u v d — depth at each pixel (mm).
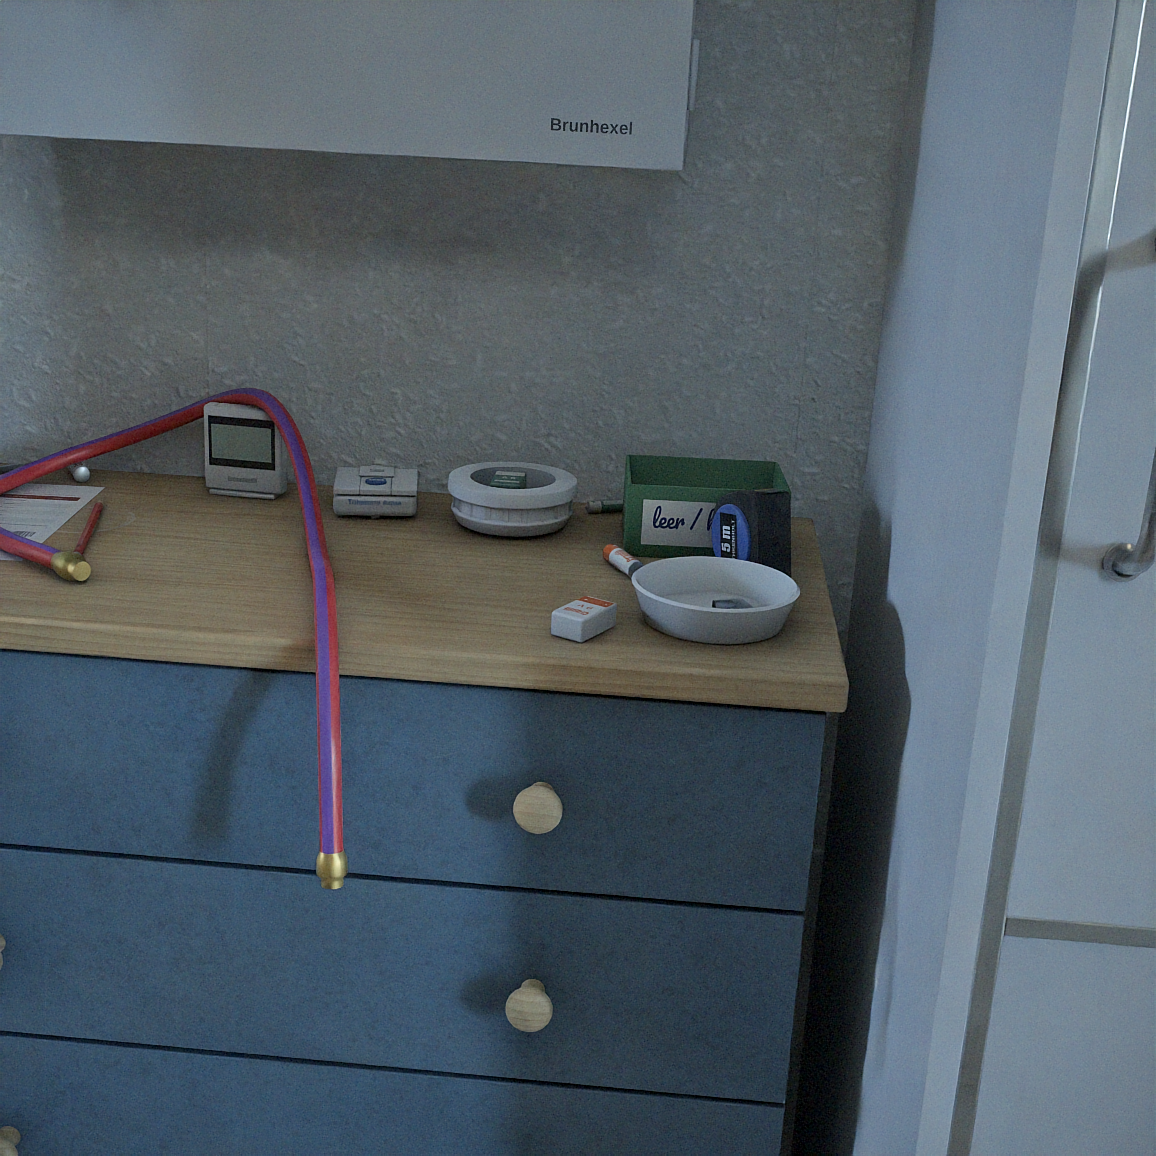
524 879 1101
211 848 1114
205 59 1180
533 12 1149
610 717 1057
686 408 1384
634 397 1385
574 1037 1138
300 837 1106
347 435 1418
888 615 1172
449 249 1358
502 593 1159
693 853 1083
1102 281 751
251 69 1179
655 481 1337
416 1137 1177
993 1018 885
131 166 1359
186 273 1384
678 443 1394
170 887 1127
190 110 1192
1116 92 724
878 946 1103
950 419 959
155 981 1153
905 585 1097
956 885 846
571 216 1340
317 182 1350
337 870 1014
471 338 1381
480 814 1088
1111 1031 881
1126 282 753
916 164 1195
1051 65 745
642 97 1161
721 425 1386
